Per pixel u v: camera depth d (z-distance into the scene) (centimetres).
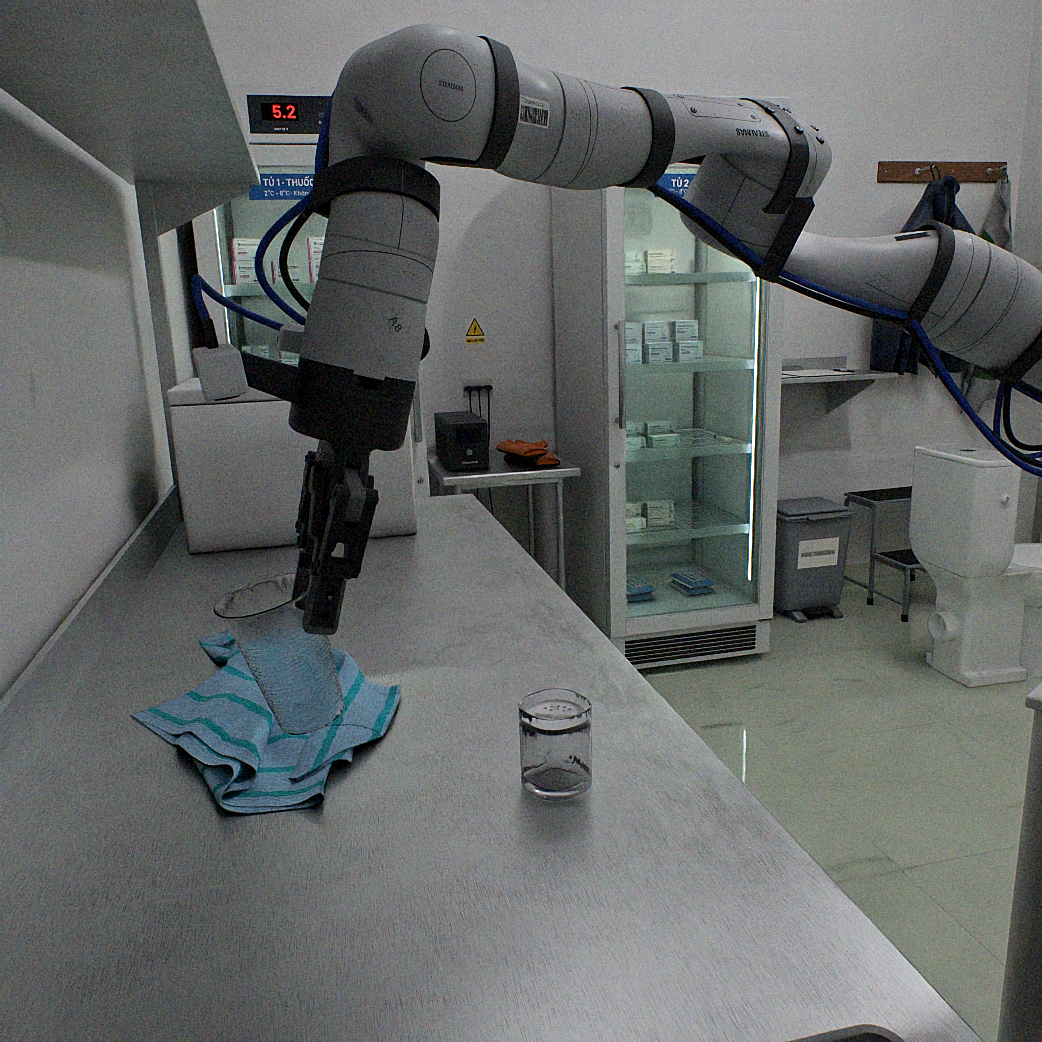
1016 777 240.7
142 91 103.7
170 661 110.0
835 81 352.1
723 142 62.7
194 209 175.0
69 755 86.9
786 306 368.8
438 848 69.8
